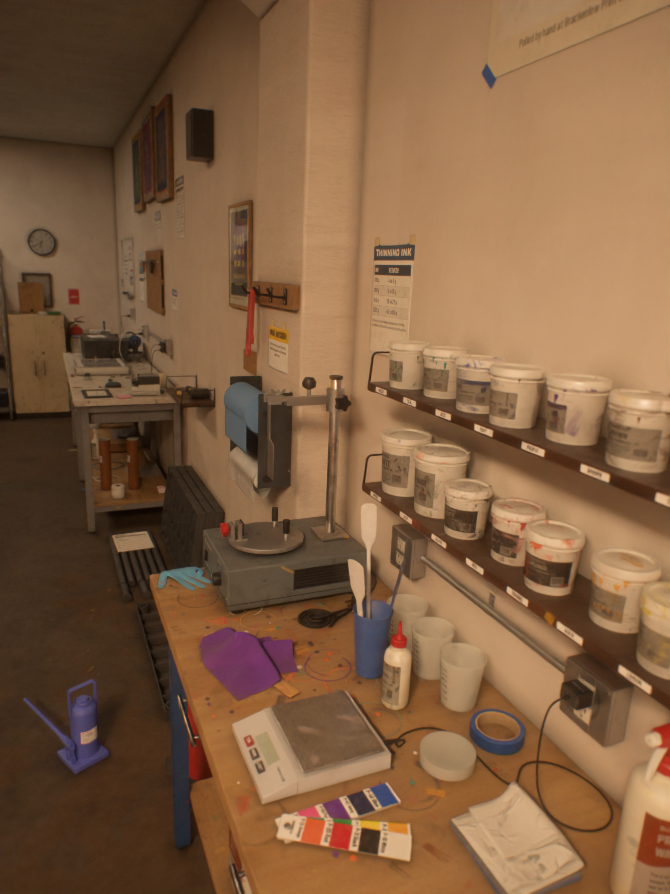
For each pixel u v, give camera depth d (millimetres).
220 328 3375
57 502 4869
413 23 1505
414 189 1550
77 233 7453
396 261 1647
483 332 1342
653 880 865
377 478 1832
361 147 1774
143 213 5583
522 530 1129
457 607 1501
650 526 994
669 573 968
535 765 1161
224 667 1401
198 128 3202
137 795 2212
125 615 3342
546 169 1145
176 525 4057
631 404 851
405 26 1538
